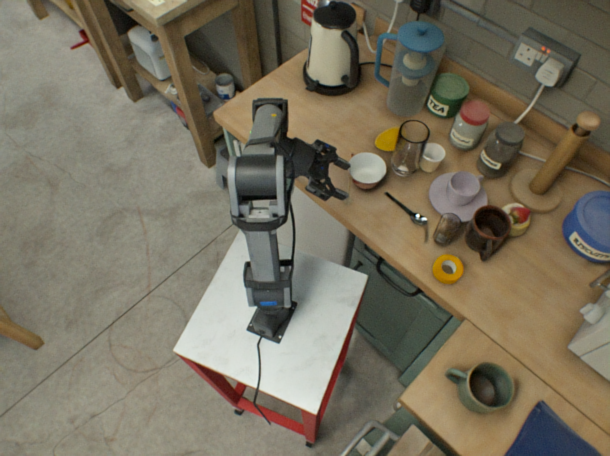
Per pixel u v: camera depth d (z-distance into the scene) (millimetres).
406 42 1113
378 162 1174
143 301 1975
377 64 1251
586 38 1033
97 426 1720
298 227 1578
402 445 878
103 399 1770
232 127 1292
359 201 1166
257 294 855
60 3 2690
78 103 2570
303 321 980
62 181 2297
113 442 1692
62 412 1745
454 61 1342
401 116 1312
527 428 890
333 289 1017
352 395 1780
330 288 1018
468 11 1195
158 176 2311
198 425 1724
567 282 1053
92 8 2043
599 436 886
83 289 2003
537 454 864
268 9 1857
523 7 1095
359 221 1136
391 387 1795
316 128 1289
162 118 2509
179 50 1713
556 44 1081
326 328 973
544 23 1082
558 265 1075
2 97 2600
